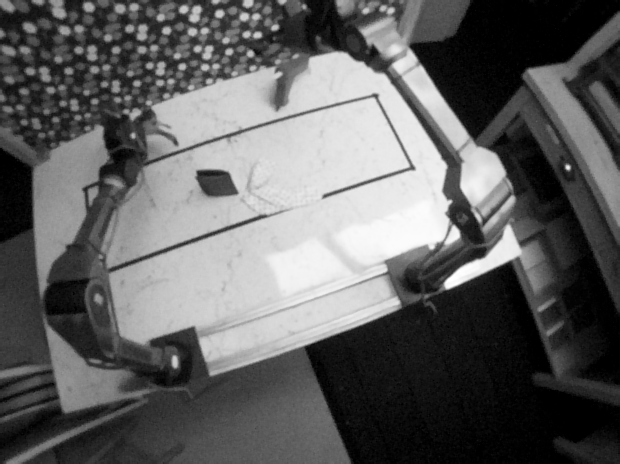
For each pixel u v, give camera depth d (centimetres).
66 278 38.0
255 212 86.6
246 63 94.4
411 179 90.4
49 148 89.8
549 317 134.4
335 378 146.1
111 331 42.1
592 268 142.4
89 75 73.2
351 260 83.8
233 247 83.9
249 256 83.4
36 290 150.8
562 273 141.4
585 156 82.3
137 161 62.1
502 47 208.3
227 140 92.3
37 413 127.5
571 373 128.0
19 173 170.6
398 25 97.5
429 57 199.8
